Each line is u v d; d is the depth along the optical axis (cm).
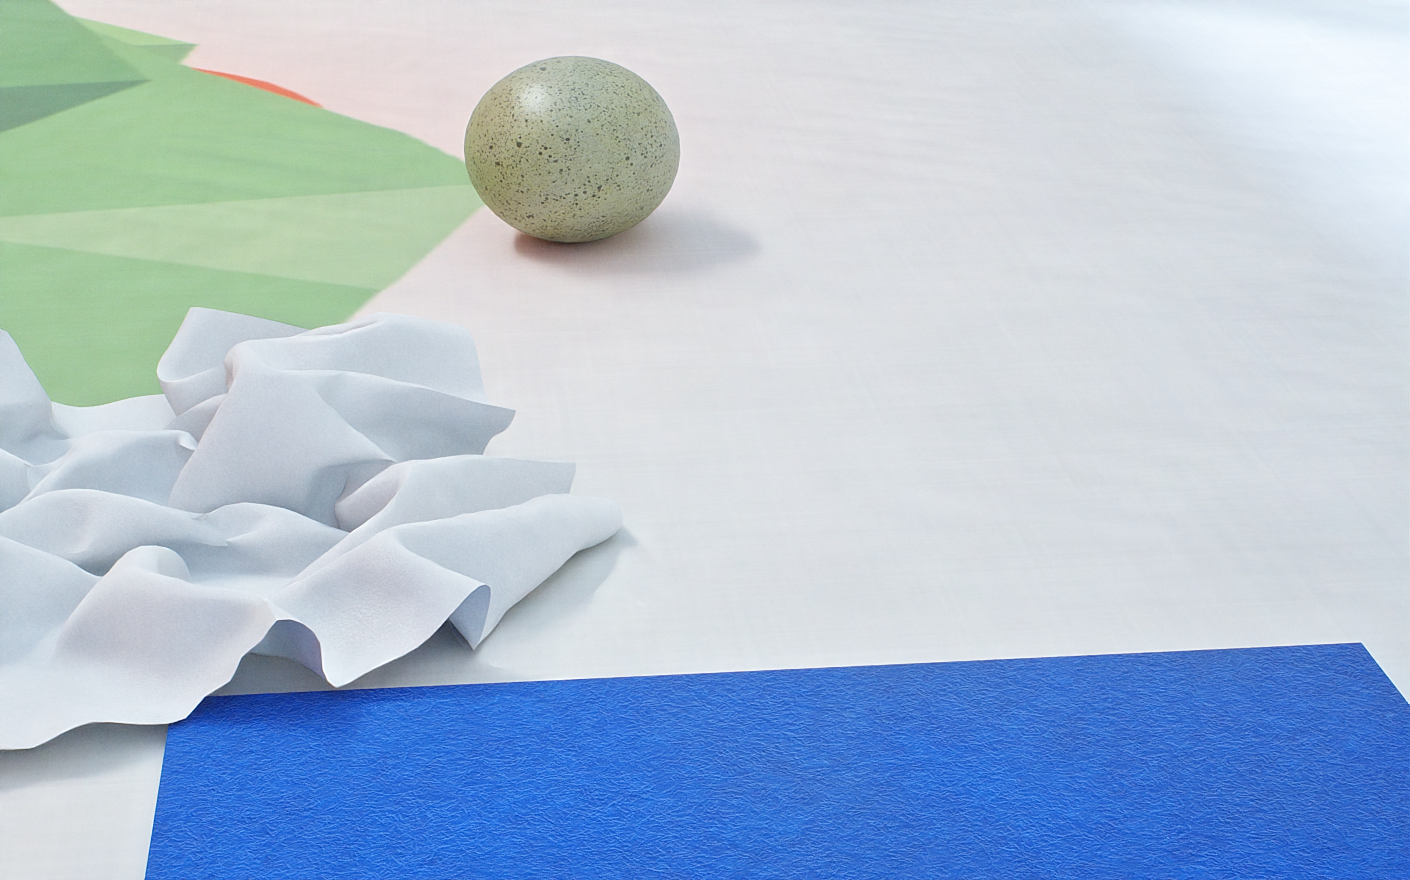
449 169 89.5
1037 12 110.7
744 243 81.6
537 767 50.3
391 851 47.5
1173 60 102.8
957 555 60.0
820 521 61.8
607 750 50.9
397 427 62.0
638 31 108.1
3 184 88.2
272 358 61.9
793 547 60.5
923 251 80.7
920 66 102.2
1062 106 96.5
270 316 75.6
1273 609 57.2
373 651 53.6
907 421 67.7
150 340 73.8
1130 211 84.4
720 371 71.2
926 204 85.3
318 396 59.8
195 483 59.9
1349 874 46.5
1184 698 52.7
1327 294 76.7
